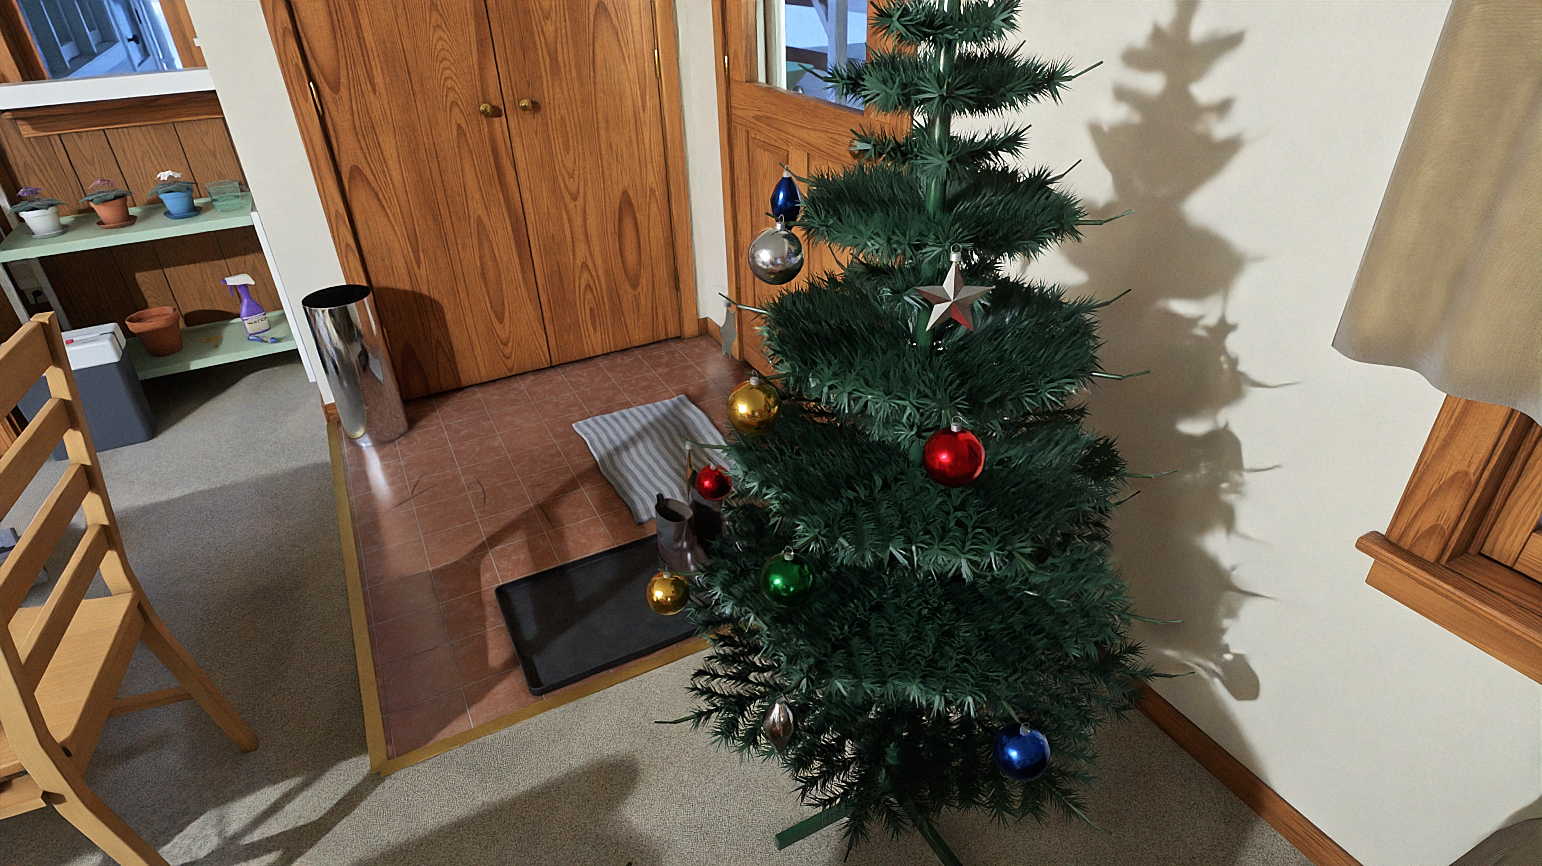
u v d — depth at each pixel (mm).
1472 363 954
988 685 1033
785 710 1004
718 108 2741
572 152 2838
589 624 1981
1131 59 1354
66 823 1573
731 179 2822
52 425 1236
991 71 893
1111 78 1397
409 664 1894
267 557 2238
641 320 3243
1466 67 887
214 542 2301
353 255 2648
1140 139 1378
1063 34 1460
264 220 2506
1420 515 1127
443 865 1481
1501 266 904
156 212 2905
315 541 2292
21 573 1123
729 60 2621
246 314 3069
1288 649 1382
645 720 1740
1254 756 1503
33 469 1172
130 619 1416
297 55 2350
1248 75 1193
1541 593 1077
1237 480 1384
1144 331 1473
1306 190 1163
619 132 2881
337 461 2636
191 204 2837
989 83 849
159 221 2808
